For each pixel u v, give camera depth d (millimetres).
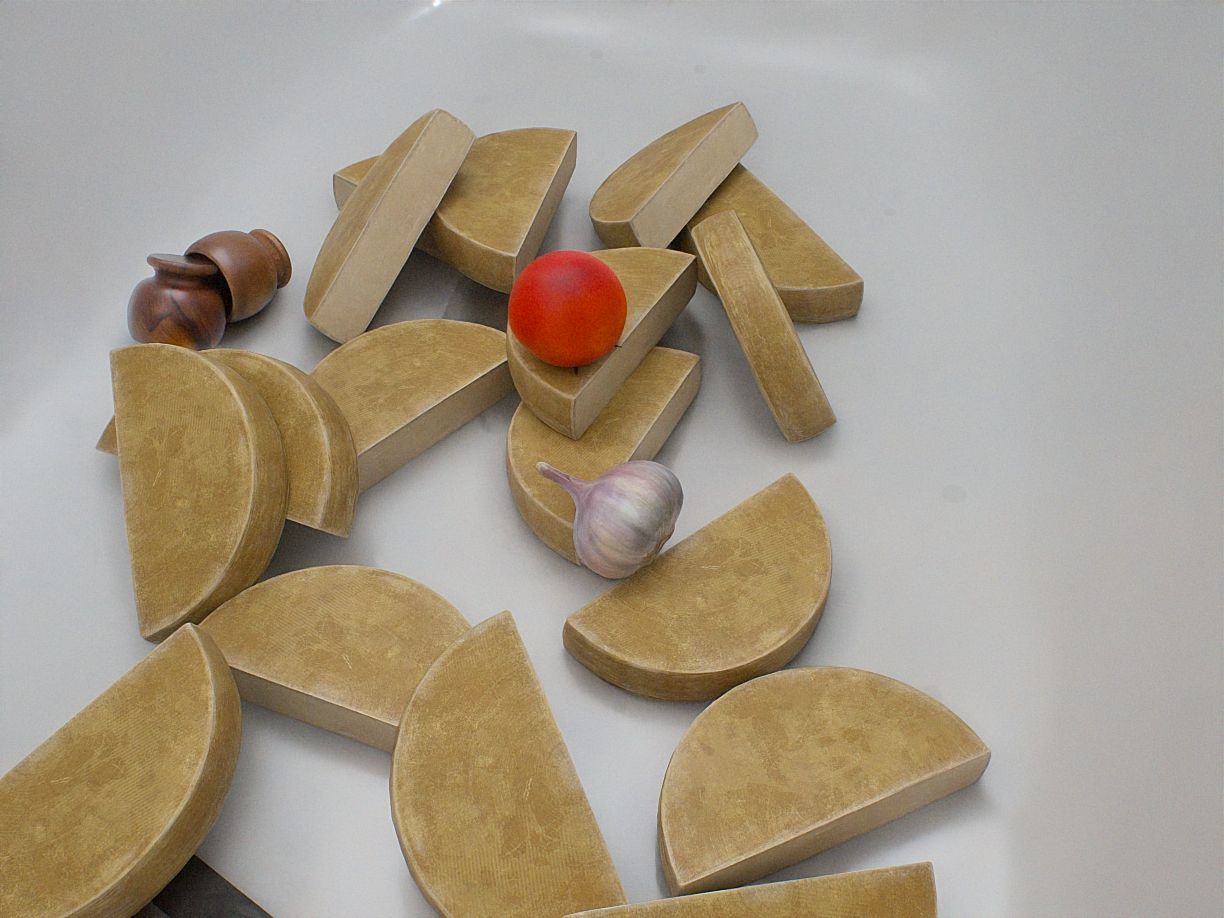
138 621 488
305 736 482
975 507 568
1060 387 593
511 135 693
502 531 557
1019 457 583
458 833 413
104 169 643
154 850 404
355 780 470
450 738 427
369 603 494
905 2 800
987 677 502
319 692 464
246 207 708
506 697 435
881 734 456
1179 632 421
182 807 410
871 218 728
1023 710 485
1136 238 578
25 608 516
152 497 499
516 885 408
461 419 598
